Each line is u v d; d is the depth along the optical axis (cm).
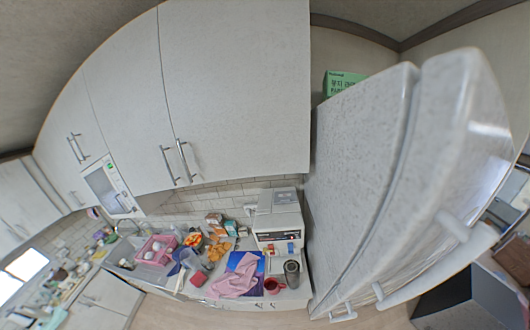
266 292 57.2
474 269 39.5
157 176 33.7
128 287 58.6
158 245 69.7
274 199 62.6
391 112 9.5
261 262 73.7
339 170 26.2
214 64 18.8
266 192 71.4
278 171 42.3
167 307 78.7
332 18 22.7
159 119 22.9
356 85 13.5
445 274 6.6
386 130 11.1
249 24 13.4
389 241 12.6
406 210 10.1
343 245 26.6
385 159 12.4
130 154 24.8
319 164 40.8
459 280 47.4
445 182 6.2
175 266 61.1
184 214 81.6
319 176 42.4
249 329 83.4
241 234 91.1
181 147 28.0
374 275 16.0
